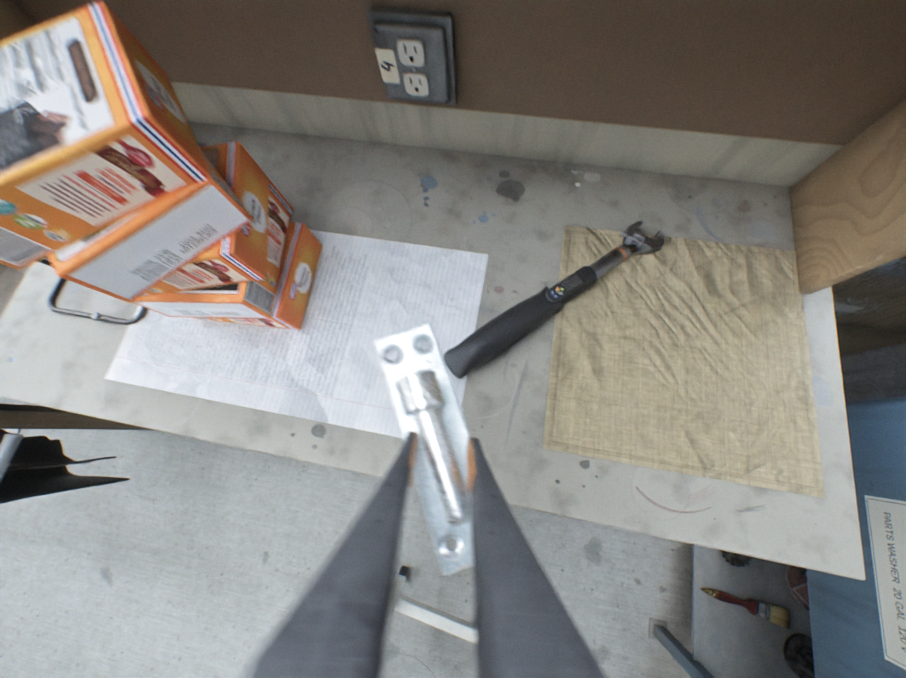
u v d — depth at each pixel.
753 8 0.337
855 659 0.541
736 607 0.970
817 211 0.472
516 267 0.516
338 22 0.420
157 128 0.245
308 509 1.275
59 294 0.546
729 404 0.444
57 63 0.256
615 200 0.539
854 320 0.945
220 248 0.343
